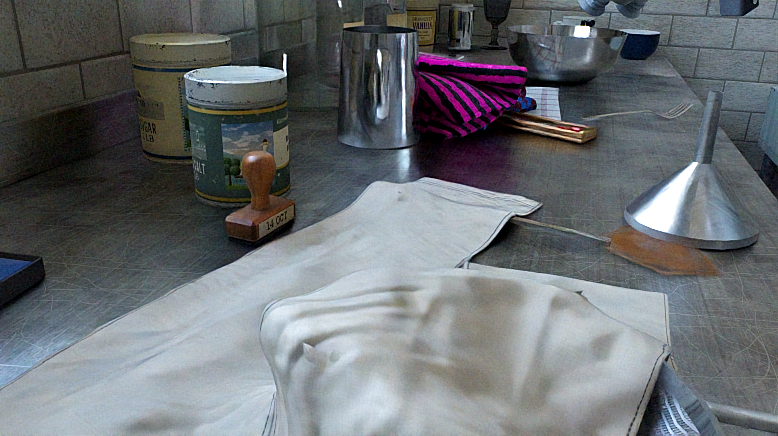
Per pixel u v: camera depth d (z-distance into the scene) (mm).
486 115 850
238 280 450
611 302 425
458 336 272
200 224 551
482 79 856
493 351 280
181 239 521
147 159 716
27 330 390
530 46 1191
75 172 673
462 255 500
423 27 1545
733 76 1650
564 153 784
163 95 674
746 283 471
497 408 248
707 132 538
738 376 363
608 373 291
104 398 306
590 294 434
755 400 343
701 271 488
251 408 296
